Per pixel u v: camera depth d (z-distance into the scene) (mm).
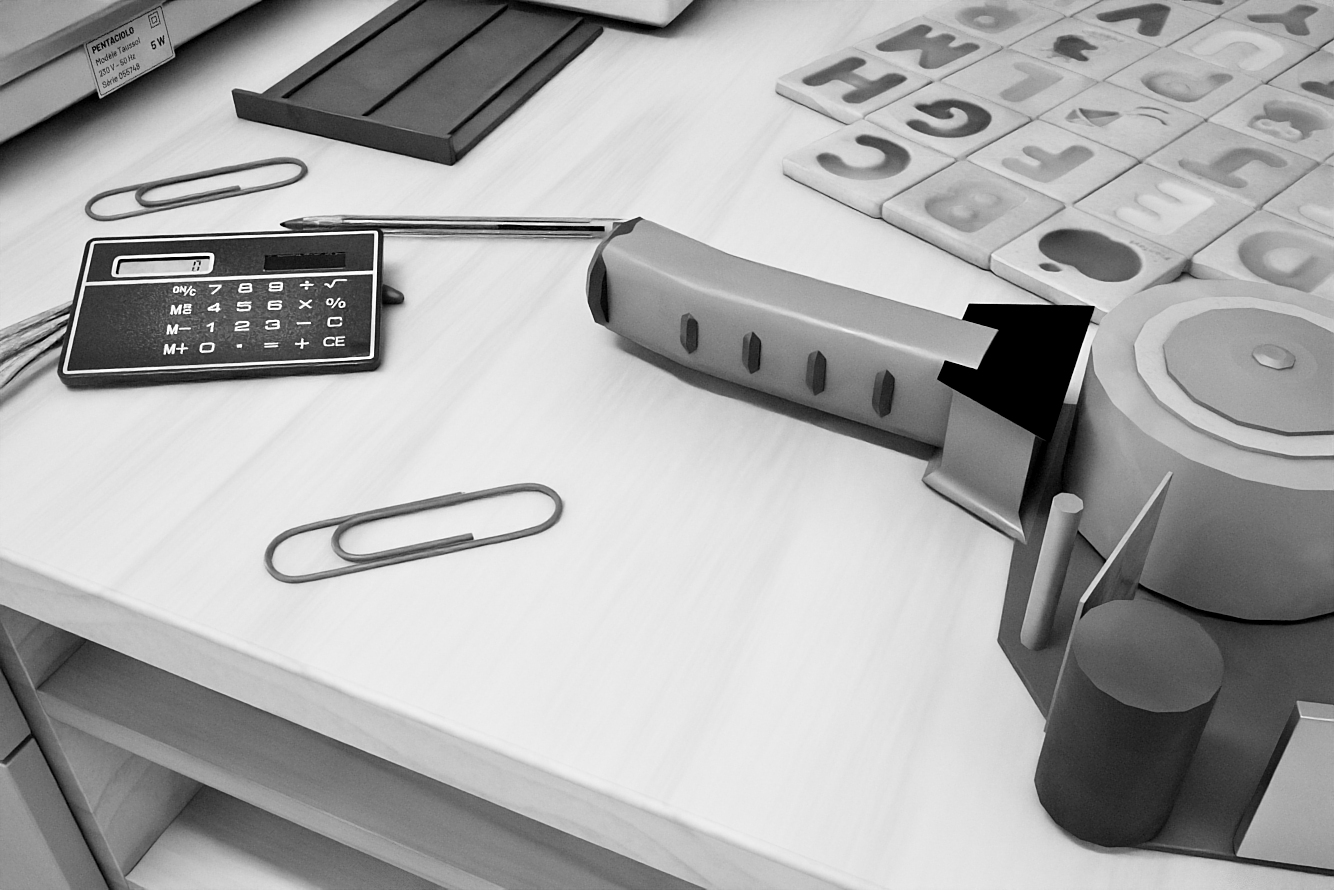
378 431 460
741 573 410
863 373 432
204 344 483
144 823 662
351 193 580
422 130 594
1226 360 389
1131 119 617
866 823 343
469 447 454
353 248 517
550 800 365
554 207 572
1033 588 372
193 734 550
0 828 628
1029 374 413
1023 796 349
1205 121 620
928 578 408
